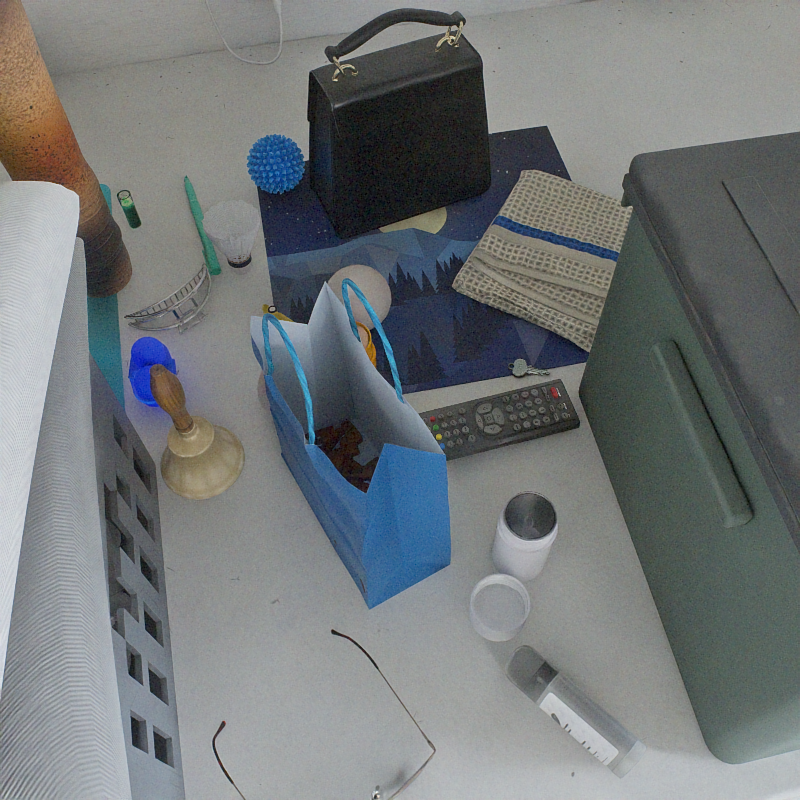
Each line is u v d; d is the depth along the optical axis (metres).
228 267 0.927
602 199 0.943
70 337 0.562
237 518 0.761
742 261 0.523
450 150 0.900
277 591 0.723
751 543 0.512
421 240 0.940
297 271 0.919
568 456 0.789
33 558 0.454
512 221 0.921
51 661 0.427
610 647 0.690
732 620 0.557
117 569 0.591
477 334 0.867
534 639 0.695
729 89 1.079
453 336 0.866
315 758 0.648
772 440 0.459
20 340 0.458
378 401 0.655
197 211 0.959
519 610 0.707
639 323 0.631
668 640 0.685
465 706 0.667
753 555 0.512
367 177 0.881
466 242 0.937
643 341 0.630
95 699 0.430
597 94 1.077
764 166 0.570
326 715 0.665
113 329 0.880
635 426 0.678
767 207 0.546
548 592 0.717
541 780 0.635
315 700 0.672
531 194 0.942
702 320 0.519
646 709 0.662
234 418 0.820
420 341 0.863
